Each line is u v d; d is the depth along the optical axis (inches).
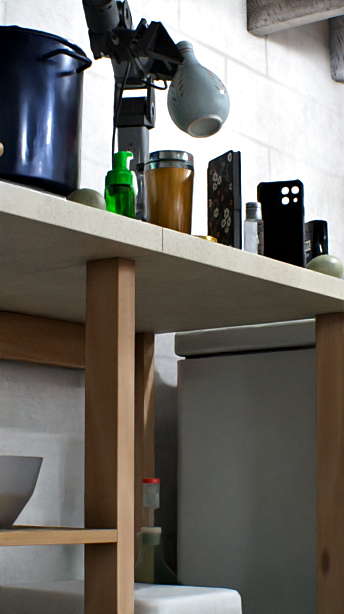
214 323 94.22
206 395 97.60
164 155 75.49
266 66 125.65
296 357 92.74
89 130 100.84
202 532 95.96
